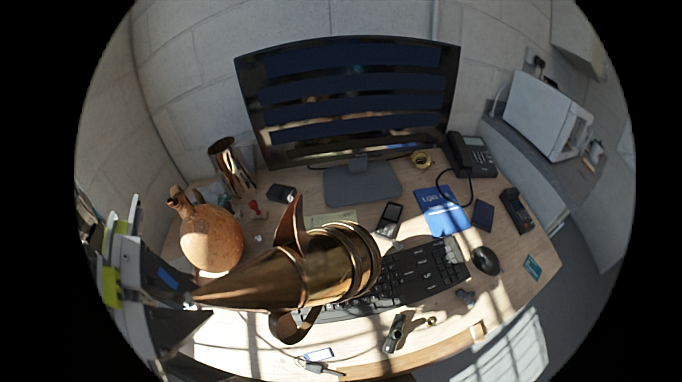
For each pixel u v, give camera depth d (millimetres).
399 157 692
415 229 467
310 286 153
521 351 407
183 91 395
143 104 326
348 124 442
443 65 363
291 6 337
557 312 464
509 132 556
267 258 147
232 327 260
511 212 450
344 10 375
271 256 152
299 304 141
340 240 216
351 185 578
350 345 262
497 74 557
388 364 224
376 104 417
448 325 271
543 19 294
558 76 529
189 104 436
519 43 436
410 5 375
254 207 465
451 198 523
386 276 360
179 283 79
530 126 471
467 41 461
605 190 515
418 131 490
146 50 209
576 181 326
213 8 253
